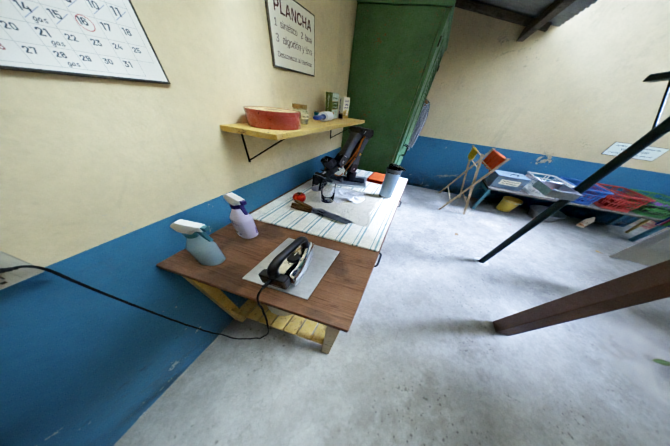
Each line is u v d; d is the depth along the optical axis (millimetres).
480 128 2537
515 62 2032
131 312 591
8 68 279
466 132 2616
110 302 526
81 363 524
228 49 539
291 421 832
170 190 550
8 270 321
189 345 894
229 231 759
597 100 2058
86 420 598
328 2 815
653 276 691
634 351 1267
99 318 517
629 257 1429
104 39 343
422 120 2296
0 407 417
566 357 1187
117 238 483
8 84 288
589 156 2419
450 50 2106
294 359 1024
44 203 361
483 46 2016
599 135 2252
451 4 906
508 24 1869
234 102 617
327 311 523
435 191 3320
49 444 532
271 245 718
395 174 1009
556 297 1588
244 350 1034
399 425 857
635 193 2374
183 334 830
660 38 1687
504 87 2193
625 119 2099
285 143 932
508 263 1892
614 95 1998
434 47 1032
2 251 340
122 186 452
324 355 1055
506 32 1907
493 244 2143
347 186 1242
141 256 550
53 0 289
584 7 1459
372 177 1369
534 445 850
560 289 1670
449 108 2479
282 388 920
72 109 347
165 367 812
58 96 329
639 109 2018
